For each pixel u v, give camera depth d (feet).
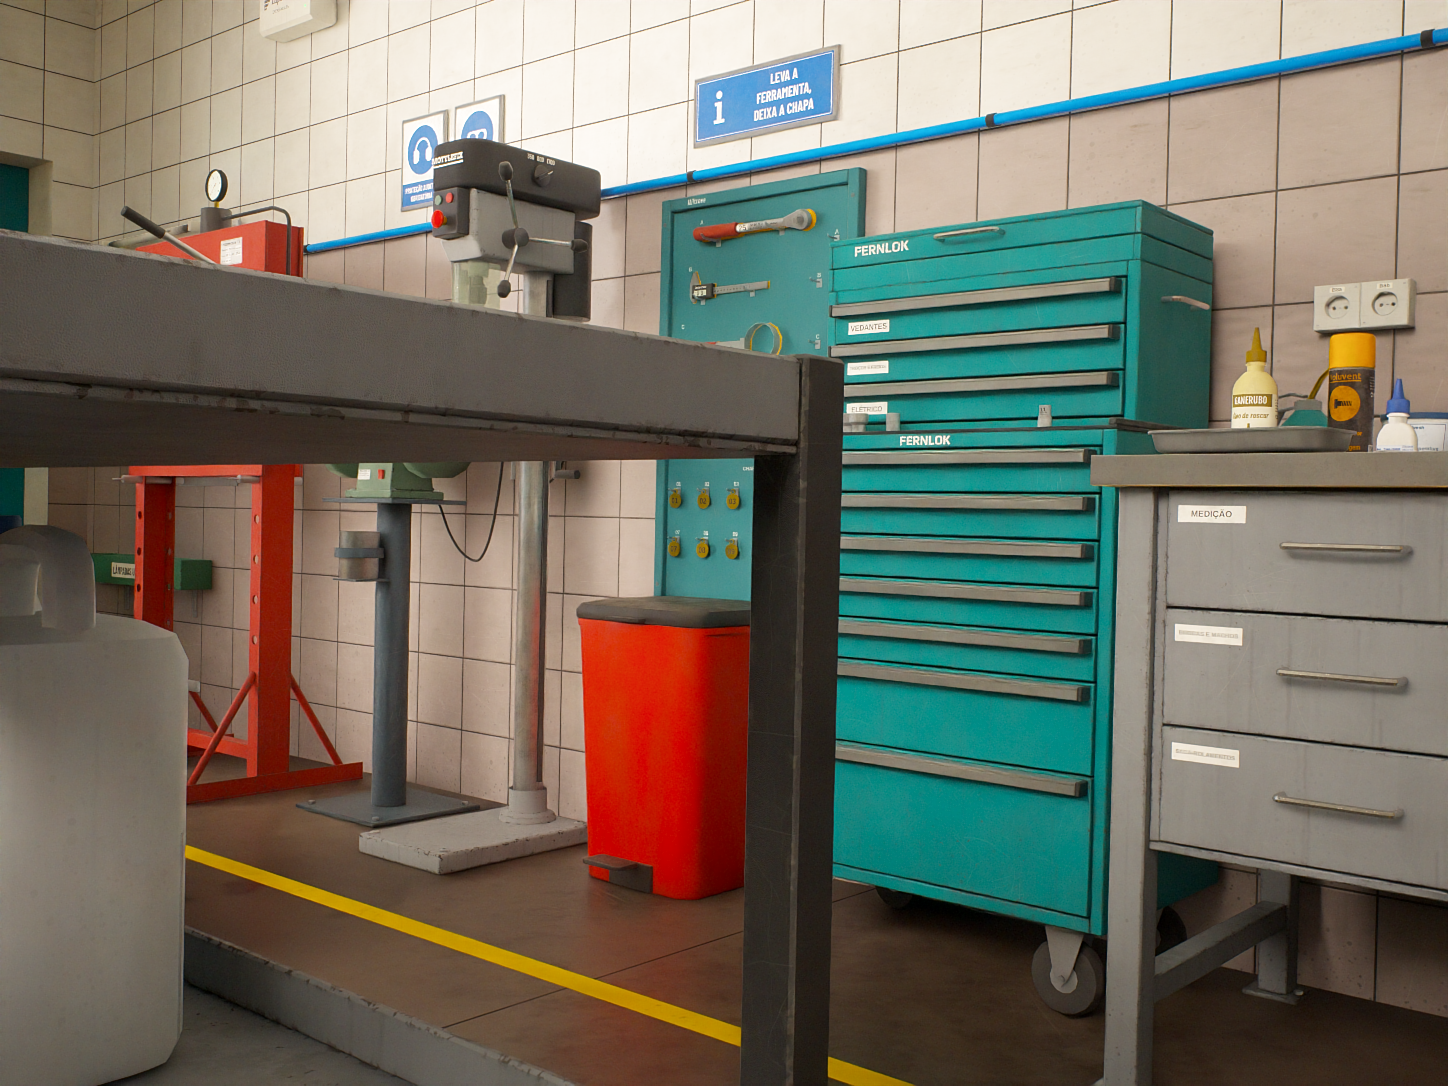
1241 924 7.341
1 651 2.333
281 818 11.718
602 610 9.828
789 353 10.384
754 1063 1.923
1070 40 8.984
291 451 2.150
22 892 2.348
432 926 8.764
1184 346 7.884
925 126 9.687
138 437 1.806
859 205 9.940
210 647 15.777
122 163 17.146
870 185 9.983
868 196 9.994
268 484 12.687
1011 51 9.258
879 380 8.487
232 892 9.440
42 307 1.126
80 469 17.630
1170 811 6.233
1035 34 9.145
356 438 1.706
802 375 1.874
